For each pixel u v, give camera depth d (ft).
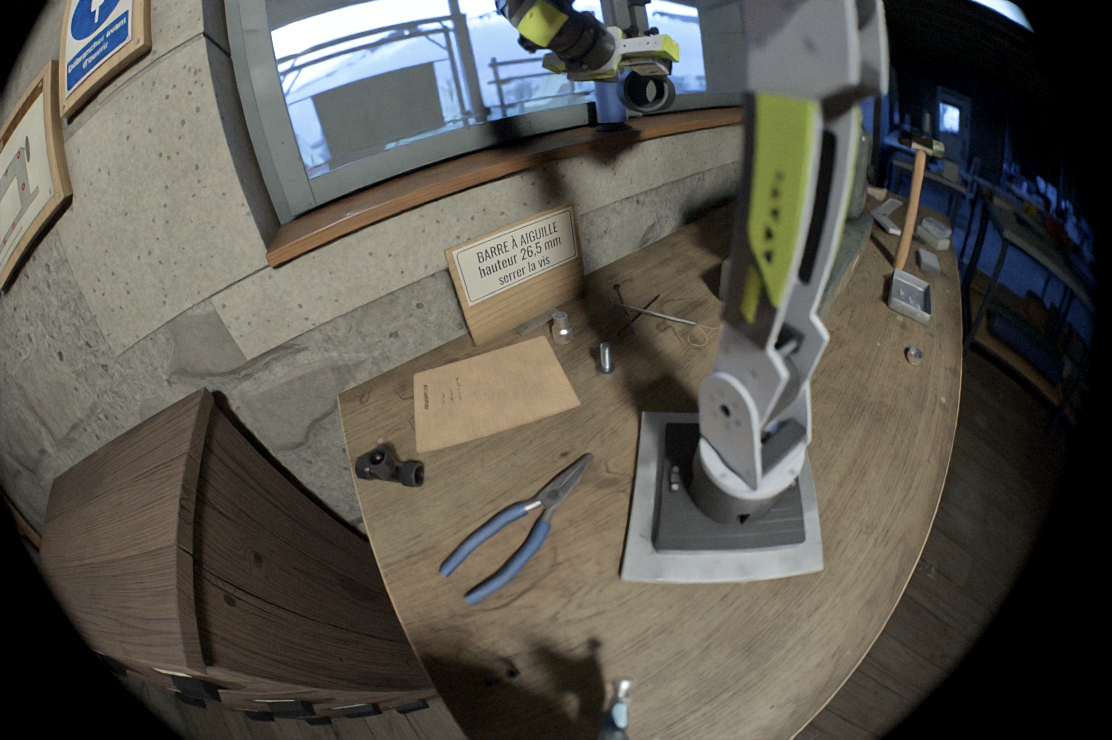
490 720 0.419
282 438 1.695
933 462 0.601
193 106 0.872
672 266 2.137
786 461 0.668
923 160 1.130
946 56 6.196
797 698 0.240
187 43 0.712
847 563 0.536
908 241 1.440
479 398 1.480
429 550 0.925
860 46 0.276
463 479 1.160
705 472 0.763
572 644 0.621
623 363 1.528
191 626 0.298
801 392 0.668
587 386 1.455
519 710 0.449
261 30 1.144
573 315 1.892
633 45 1.018
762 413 0.596
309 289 1.514
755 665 0.409
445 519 1.024
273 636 0.613
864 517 0.627
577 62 1.066
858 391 1.035
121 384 0.965
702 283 1.925
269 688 0.405
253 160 1.451
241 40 1.158
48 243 0.457
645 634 0.606
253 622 0.583
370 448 1.321
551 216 1.723
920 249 1.588
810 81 0.299
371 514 1.049
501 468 1.182
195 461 0.864
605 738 0.231
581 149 1.963
